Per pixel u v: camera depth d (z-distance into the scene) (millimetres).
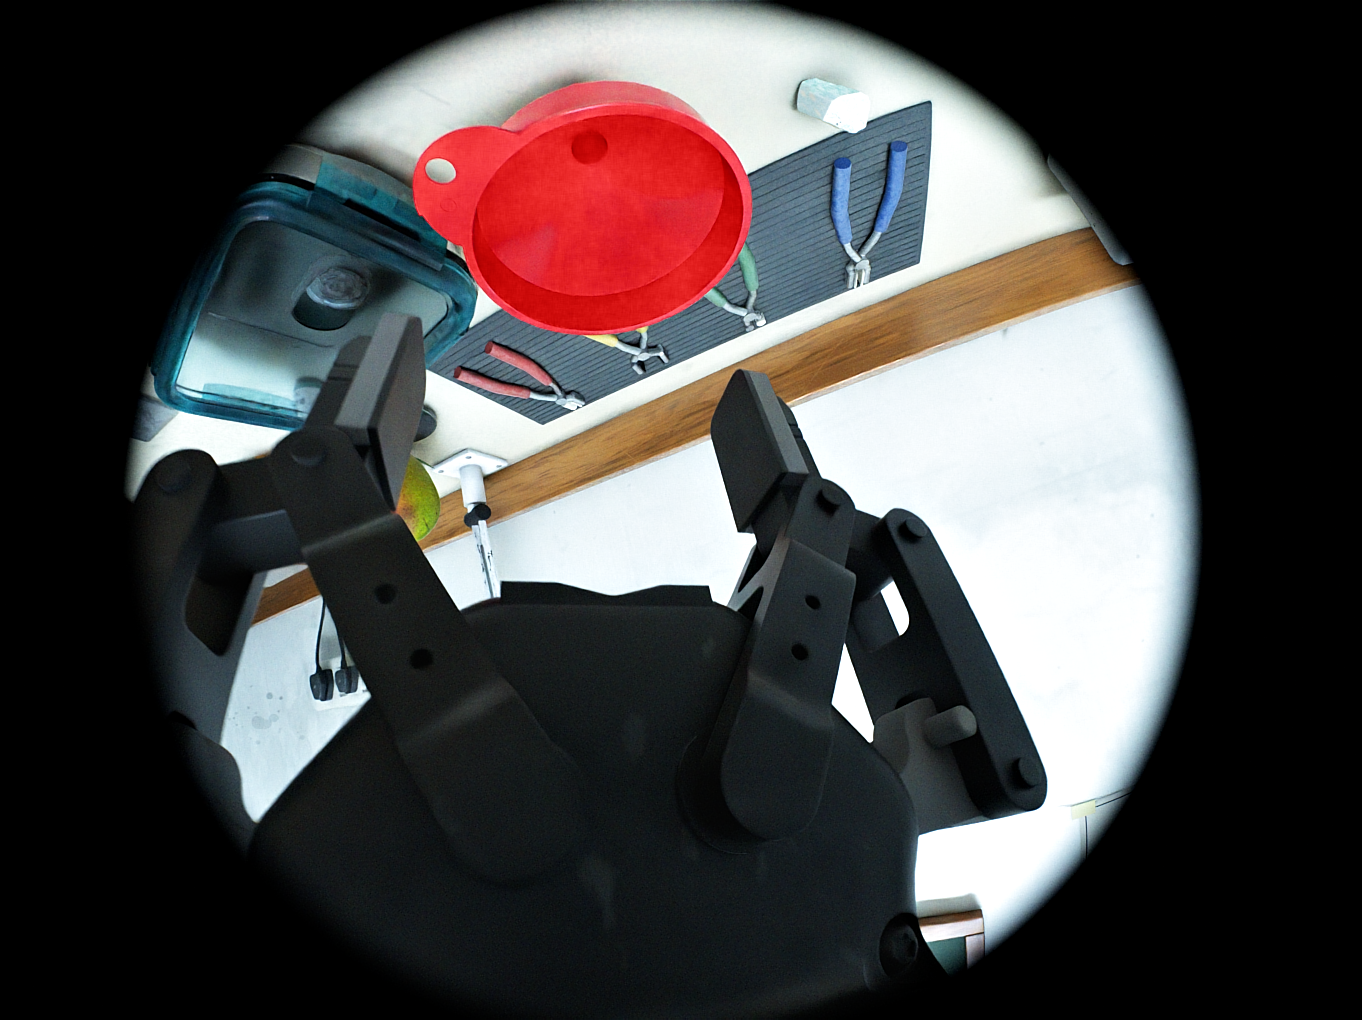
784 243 350
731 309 403
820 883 50
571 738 53
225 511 60
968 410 431
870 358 457
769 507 101
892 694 87
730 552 520
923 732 74
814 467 104
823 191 306
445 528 692
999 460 416
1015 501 406
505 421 531
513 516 650
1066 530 385
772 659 60
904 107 247
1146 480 357
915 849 56
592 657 60
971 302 419
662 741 56
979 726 69
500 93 203
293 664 893
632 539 575
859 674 96
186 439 388
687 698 60
